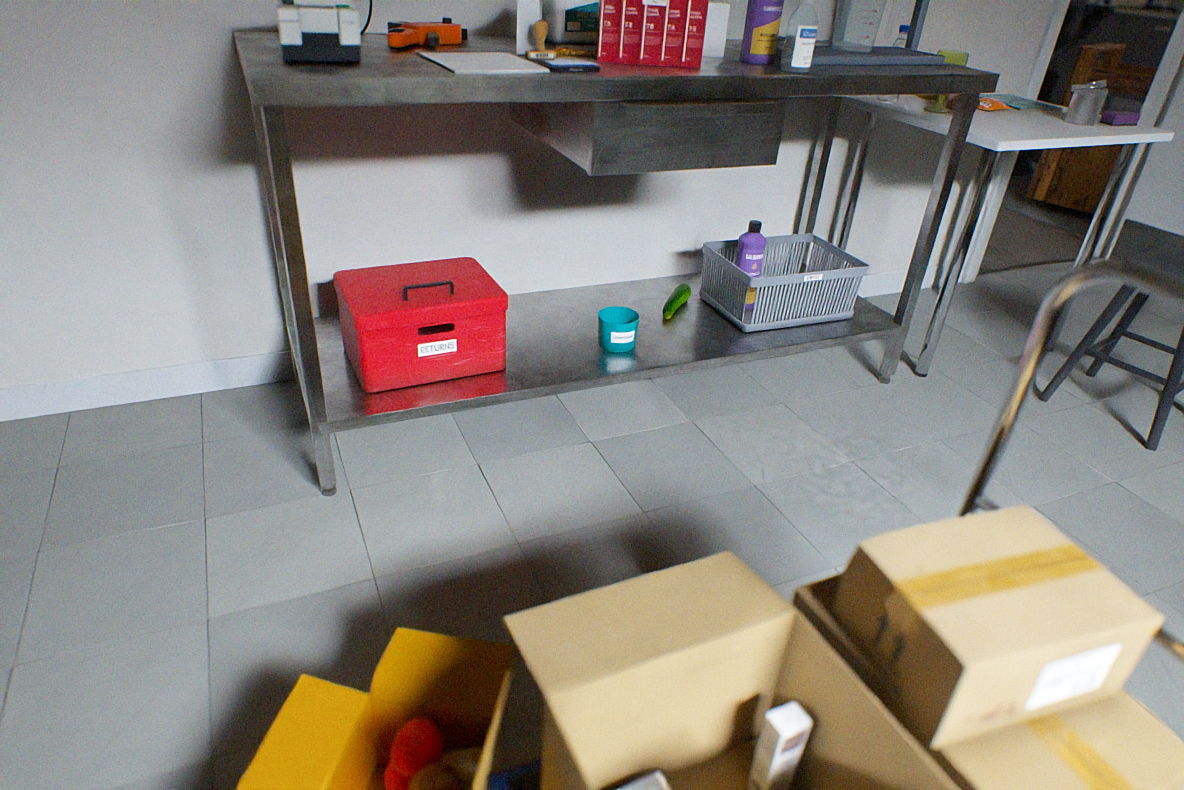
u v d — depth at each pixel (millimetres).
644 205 2393
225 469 1830
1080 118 2260
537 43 1626
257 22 1748
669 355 2033
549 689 846
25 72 1626
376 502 1761
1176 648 880
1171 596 1656
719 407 2211
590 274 2438
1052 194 4095
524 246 2296
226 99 1798
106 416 1988
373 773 1198
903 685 855
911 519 1827
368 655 1396
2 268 1785
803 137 2507
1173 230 3229
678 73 1595
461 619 1481
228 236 1949
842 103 2502
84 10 1614
